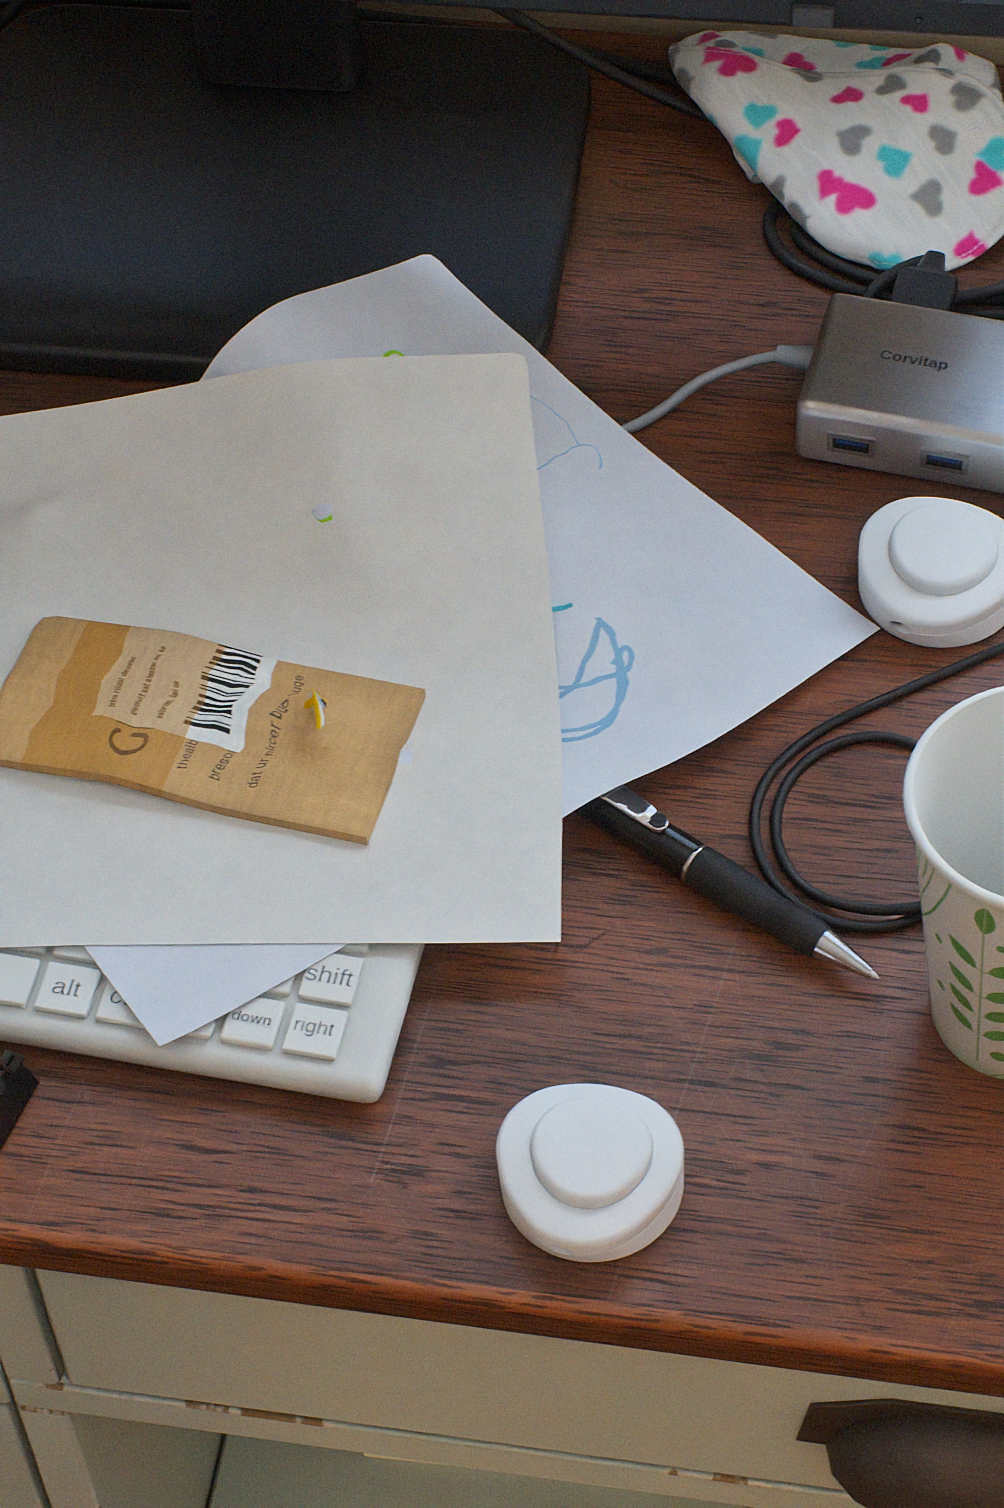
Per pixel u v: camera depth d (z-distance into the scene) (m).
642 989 1.087
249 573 1.167
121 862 1.101
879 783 1.130
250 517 1.169
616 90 1.324
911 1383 1.022
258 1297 1.049
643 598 1.169
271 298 1.247
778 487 1.205
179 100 1.309
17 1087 1.068
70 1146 1.063
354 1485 1.408
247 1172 1.055
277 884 1.094
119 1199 1.051
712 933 1.099
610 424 1.216
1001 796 1.044
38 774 1.123
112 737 1.121
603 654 1.155
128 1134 1.065
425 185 1.277
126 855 1.103
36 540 1.186
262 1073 1.062
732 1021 1.079
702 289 1.262
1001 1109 1.057
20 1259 1.055
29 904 1.093
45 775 1.122
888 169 1.257
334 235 1.264
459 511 1.164
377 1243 1.039
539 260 1.253
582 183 1.296
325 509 1.161
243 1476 1.413
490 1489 1.405
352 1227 1.042
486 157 1.285
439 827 1.104
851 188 1.257
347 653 1.151
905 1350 1.013
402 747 1.123
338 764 1.114
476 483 1.167
